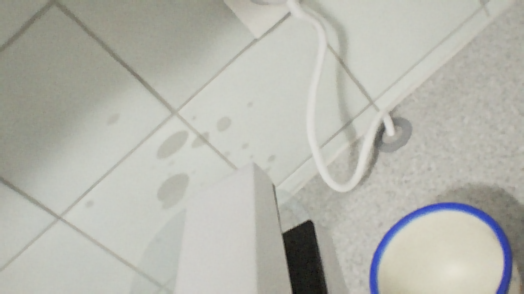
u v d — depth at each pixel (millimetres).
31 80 533
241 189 118
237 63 593
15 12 502
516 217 520
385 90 670
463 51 667
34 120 552
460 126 610
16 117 545
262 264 102
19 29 510
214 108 608
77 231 625
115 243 647
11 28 507
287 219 675
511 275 416
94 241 639
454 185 574
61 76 541
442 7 642
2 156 558
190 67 578
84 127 571
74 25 523
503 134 576
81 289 661
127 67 559
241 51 589
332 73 636
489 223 445
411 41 650
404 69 664
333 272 130
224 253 107
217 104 607
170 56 566
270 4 561
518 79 602
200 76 586
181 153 621
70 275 647
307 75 627
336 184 590
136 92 572
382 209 607
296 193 690
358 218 618
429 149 616
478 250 496
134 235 650
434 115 638
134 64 558
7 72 523
